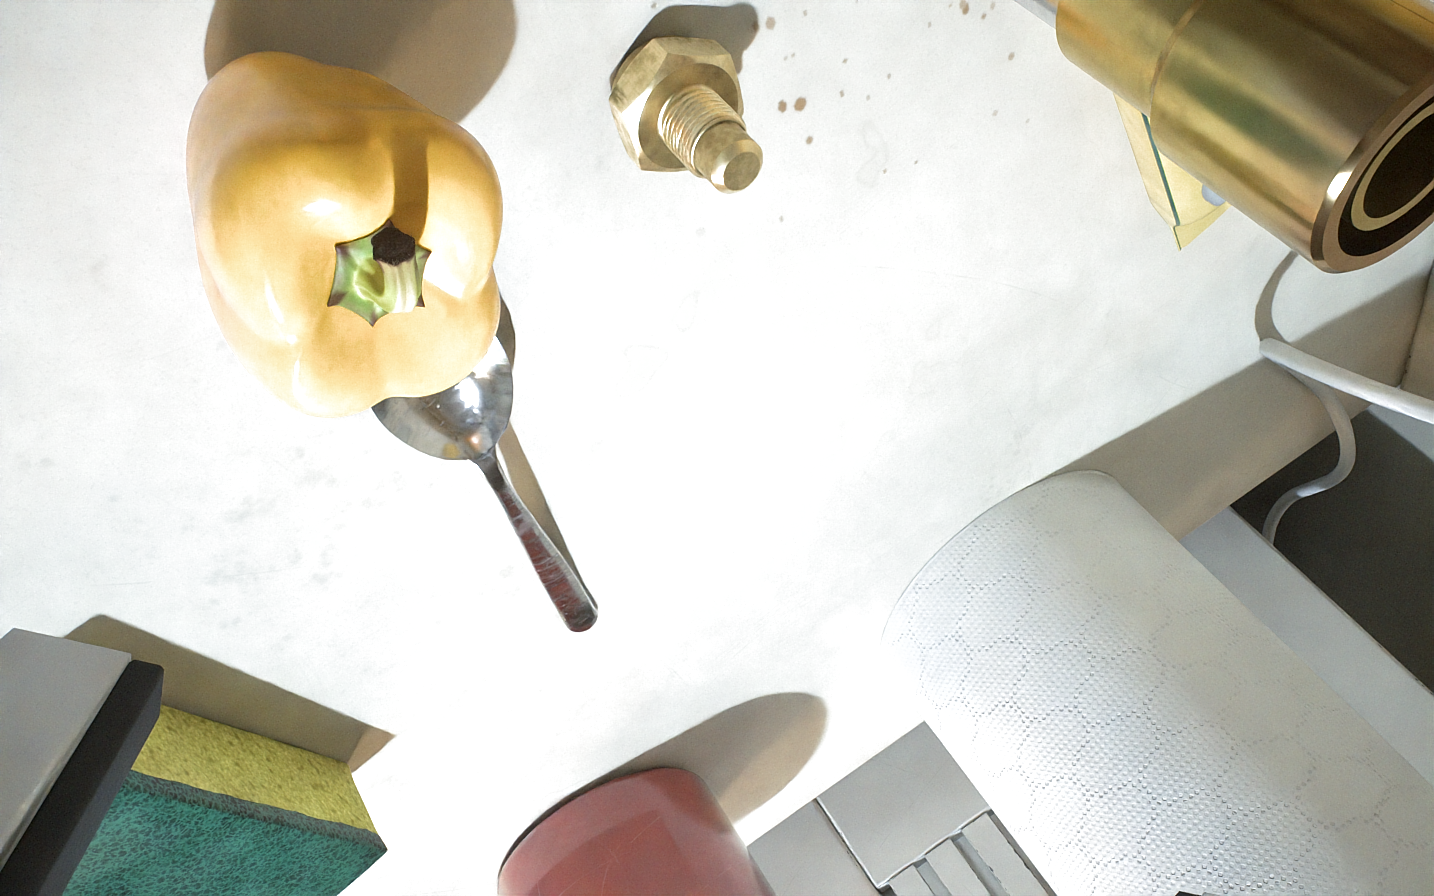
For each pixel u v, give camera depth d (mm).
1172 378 421
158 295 214
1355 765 355
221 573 266
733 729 440
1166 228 355
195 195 165
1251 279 400
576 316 266
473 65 214
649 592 353
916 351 336
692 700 410
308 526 269
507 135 227
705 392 304
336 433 255
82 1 177
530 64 219
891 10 251
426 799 370
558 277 256
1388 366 507
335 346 169
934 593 421
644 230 259
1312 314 439
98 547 245
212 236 158
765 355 306
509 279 250
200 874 283
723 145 215
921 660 427
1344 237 101
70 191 195
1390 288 456
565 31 218
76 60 182
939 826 555
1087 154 314
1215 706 367
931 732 577
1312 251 95
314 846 301
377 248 153
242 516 258
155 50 186
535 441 286
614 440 300
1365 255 99
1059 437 410
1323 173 90
